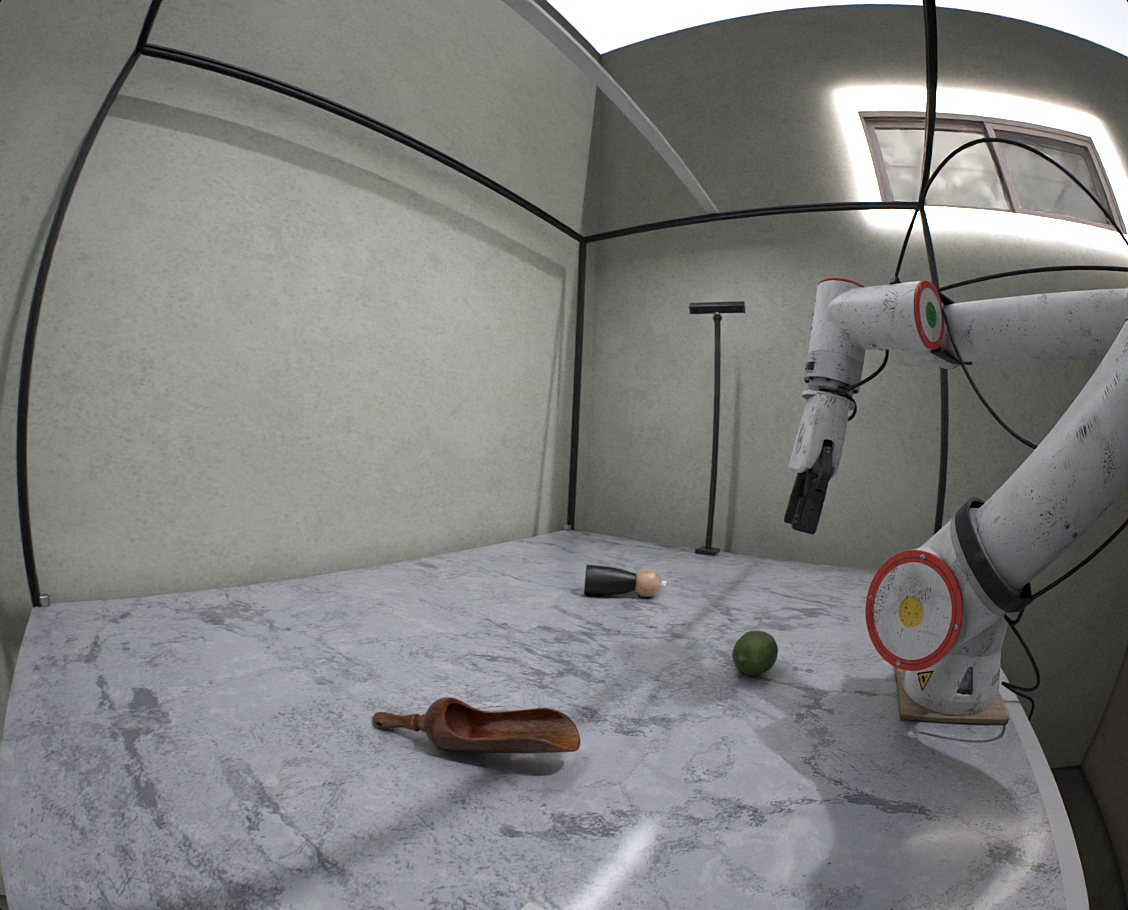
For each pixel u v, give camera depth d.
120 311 0.525
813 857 0.218
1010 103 0.723
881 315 0.430
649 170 1.663
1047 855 0.088
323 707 0.415
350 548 1.002
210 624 0.539
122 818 0.144
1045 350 0.296
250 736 0.325
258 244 0.749
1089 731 0.569
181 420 0.661
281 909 0.146
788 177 1.343
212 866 0.154
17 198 0.256
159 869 0.122
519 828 0.283
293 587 0.779
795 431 1.384
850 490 1.276
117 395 0.543
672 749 0.398
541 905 0.202
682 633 0.716
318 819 0.248
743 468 1.486
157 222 0.550
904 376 1.166
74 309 0.439
